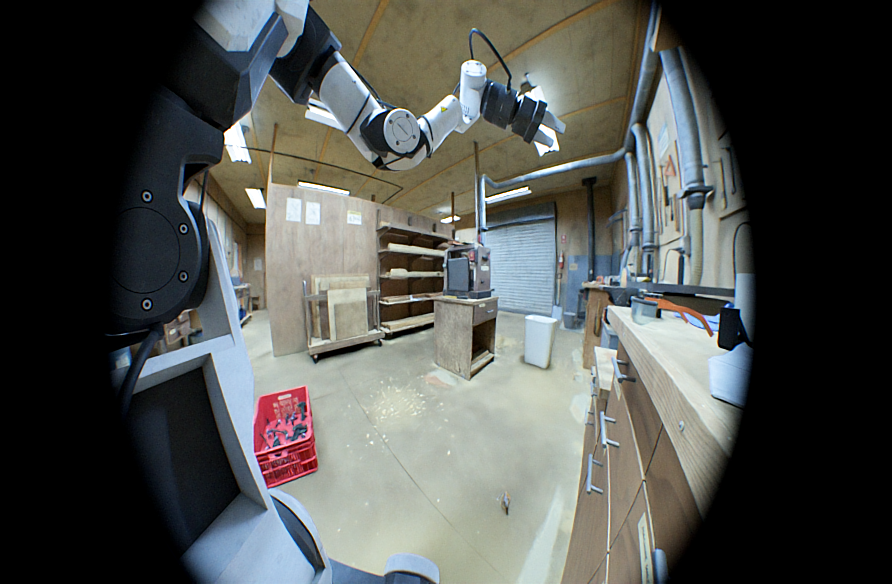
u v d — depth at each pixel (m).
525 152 2.792
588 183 3.151
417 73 1.569
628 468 0.200
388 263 3.430
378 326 2.901
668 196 0.776
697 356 0.107
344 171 3.437
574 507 0.582
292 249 2.231
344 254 2.810
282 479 0.693
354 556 0.484
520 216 4.813
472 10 0.952
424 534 0.592
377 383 1.799
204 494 0.086
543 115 0.307
